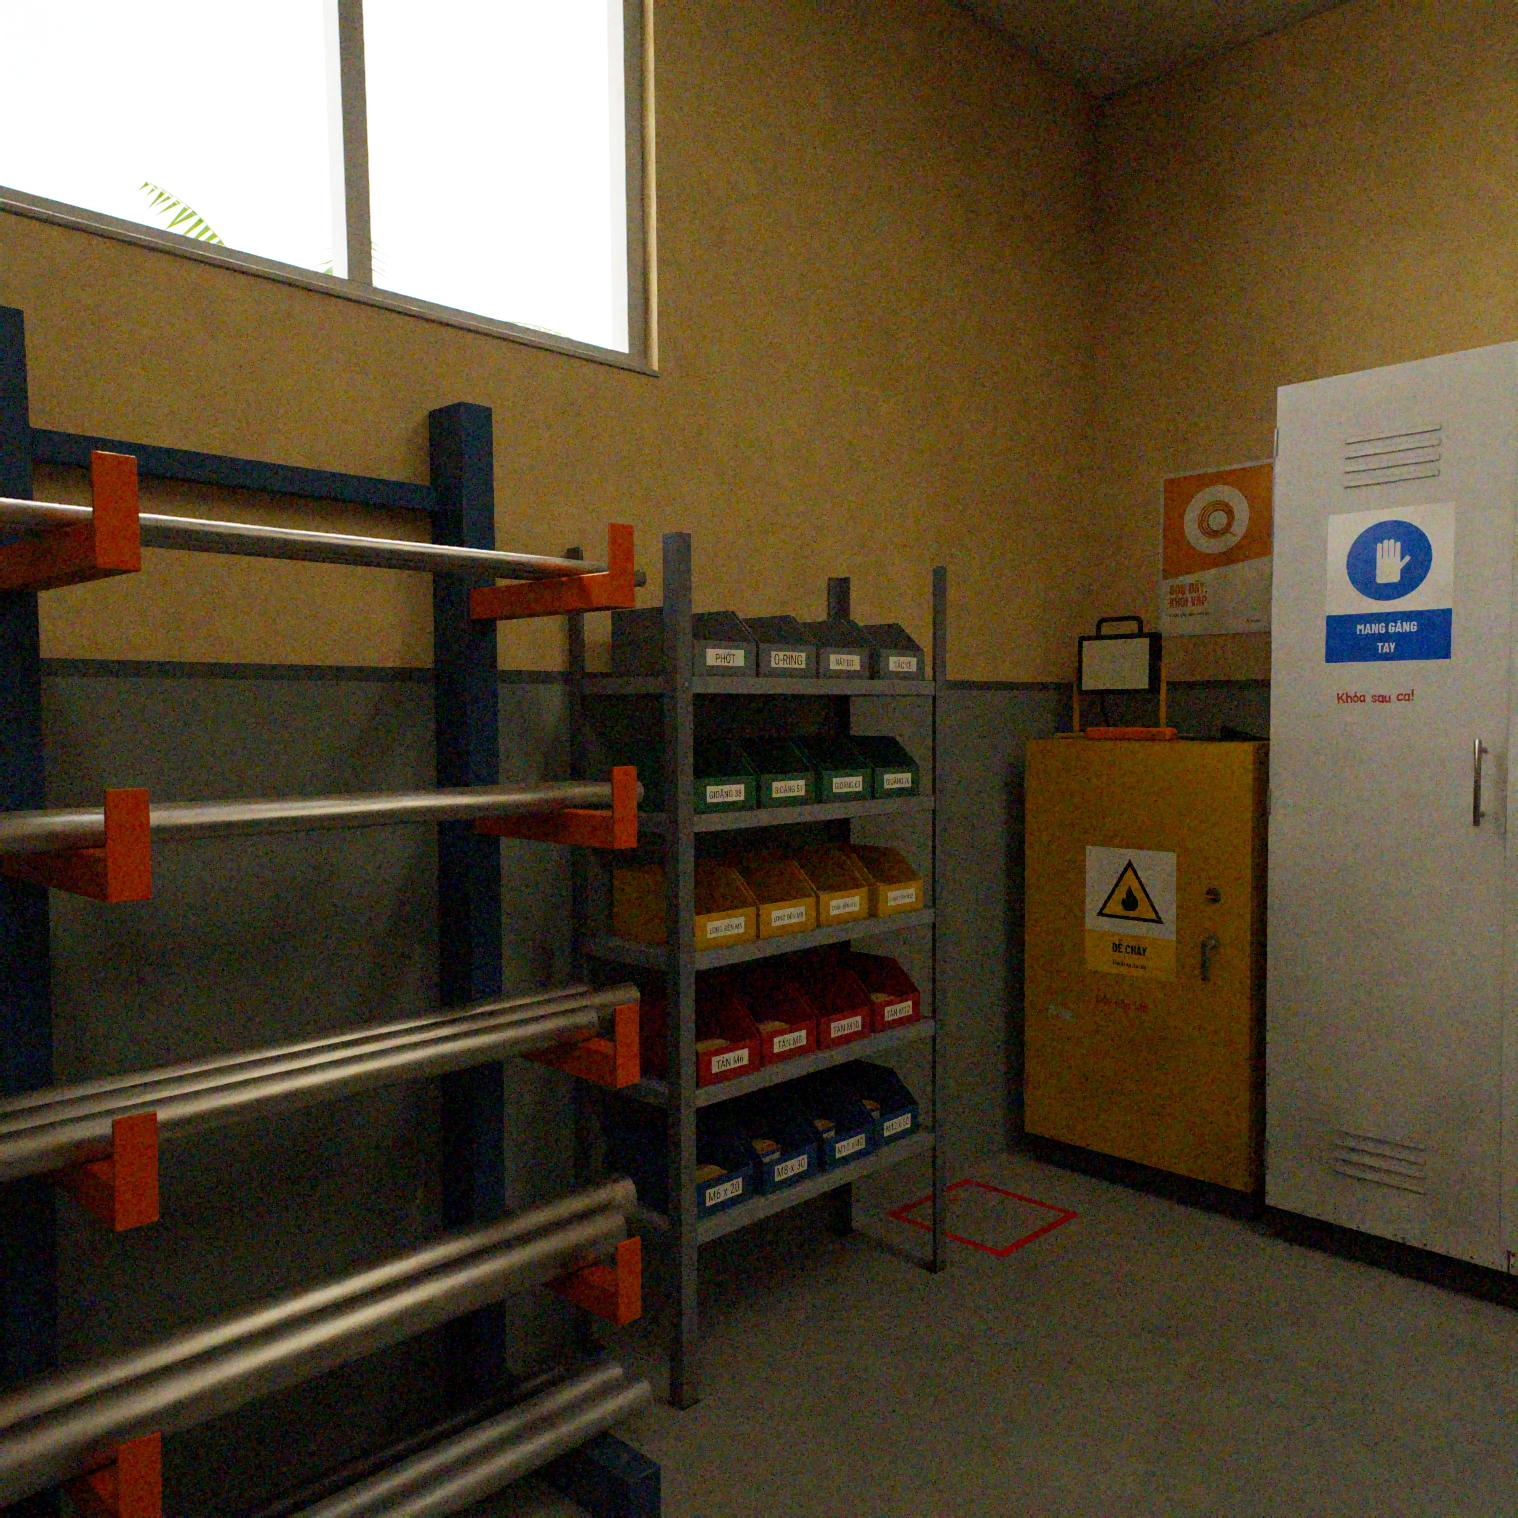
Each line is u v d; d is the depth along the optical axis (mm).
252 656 1909
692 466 2531
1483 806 2514
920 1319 2493
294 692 1956
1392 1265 2712
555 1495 1952
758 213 2641
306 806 1584
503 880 2239
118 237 1758
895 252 2965
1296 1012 2785
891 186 2947
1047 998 3270
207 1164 1887
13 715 1593
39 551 1437
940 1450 2061
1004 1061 3406
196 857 1859
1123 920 3109
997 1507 1918
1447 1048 2579
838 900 2468
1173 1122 3042
